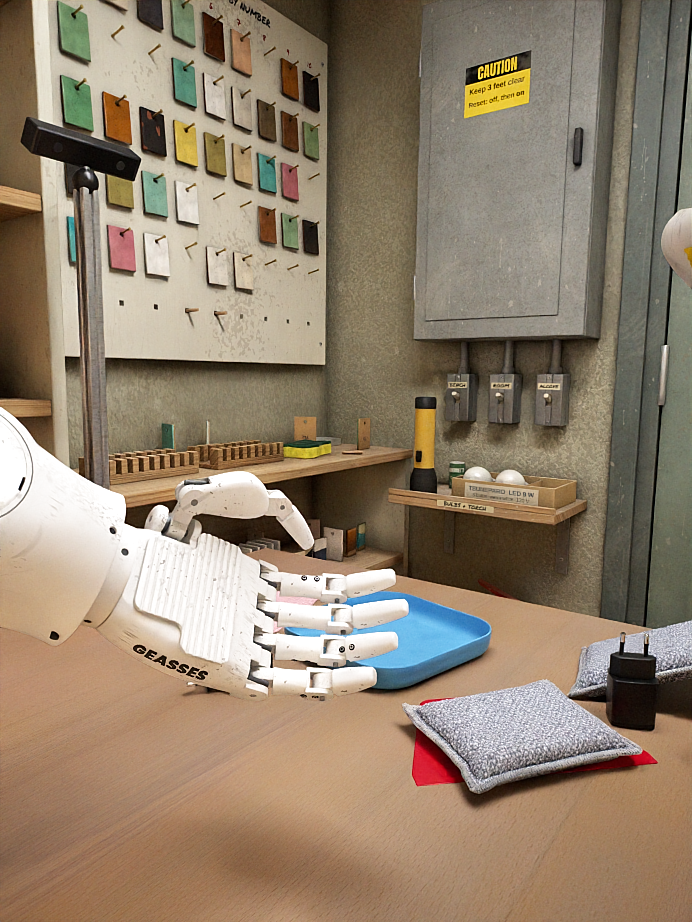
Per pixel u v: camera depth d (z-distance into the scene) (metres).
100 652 0.679
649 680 0.540
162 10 1.193
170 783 0.463
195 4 1.249
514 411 1.396
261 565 0.402
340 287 1.667
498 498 1.305
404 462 1.527
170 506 1.335
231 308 1.388
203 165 1.296
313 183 1.561
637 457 1.291
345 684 0.365
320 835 0.412
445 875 0.381
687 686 0.618
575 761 0.471
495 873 0.383
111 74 1.124
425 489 1.396
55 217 0.808
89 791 0.453
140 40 1.163
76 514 0.298
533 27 1.228
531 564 1.447
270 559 1.027
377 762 0.490
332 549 1.486
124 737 0.521
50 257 0.807
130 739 0.518
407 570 1.574
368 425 1.526
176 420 1.338
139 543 0.348
